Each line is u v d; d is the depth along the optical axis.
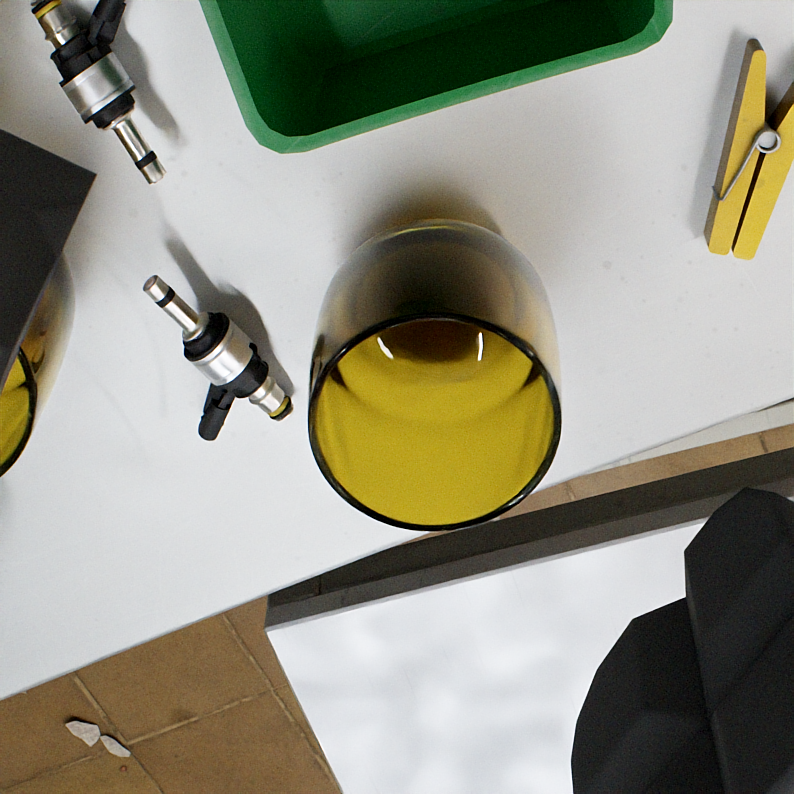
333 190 0.516
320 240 0.527
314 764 1.832
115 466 0.570
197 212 0.514
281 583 0.612
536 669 0.719
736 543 0.072
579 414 0.581
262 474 0.581
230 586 0.610
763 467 0.701
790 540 0.068
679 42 0.499
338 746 0.734
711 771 0.069
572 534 0.691
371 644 0.700
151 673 1.725
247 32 0.447
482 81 0.449
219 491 0.583
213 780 1.831
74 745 1.776
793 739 0.061
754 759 0.063
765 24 0.498
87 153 0.495
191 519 0.589
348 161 0.511
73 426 0.558
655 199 0.533
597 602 0.699
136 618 0.614
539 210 0.530
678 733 0.072
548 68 0.449
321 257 0.531
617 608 0.703
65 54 0.457
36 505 0.576
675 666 0.074
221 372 0.529
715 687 0.071
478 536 0.708
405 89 0.458
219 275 0.530
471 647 0.707
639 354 0.569
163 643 1.702
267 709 1.774
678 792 0.069
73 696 1.732
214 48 0.480
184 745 1.794
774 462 0.702
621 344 0.566
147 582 0.604
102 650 0.621
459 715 0.730
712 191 0.533
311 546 0.603
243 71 0.438
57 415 0.554
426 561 0.702
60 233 0.055
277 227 0.522
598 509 0.703
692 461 1.638
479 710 0.730
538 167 0.521
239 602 0.615
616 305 0.556
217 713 1.770
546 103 0.507
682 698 0.073
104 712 1.751
